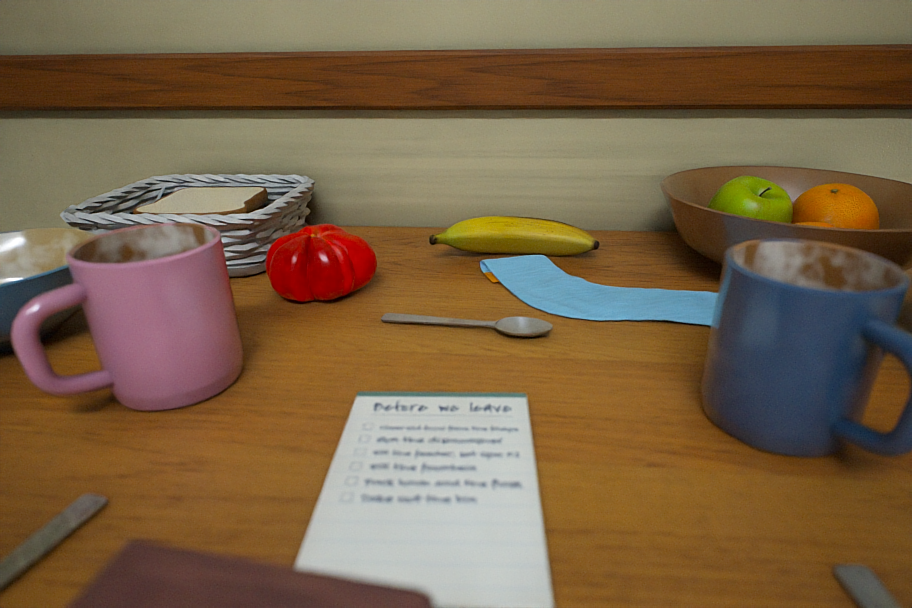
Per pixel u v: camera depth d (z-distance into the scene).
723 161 0.625
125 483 0.286
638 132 0.622
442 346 0.412
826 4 0.555
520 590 0.222
